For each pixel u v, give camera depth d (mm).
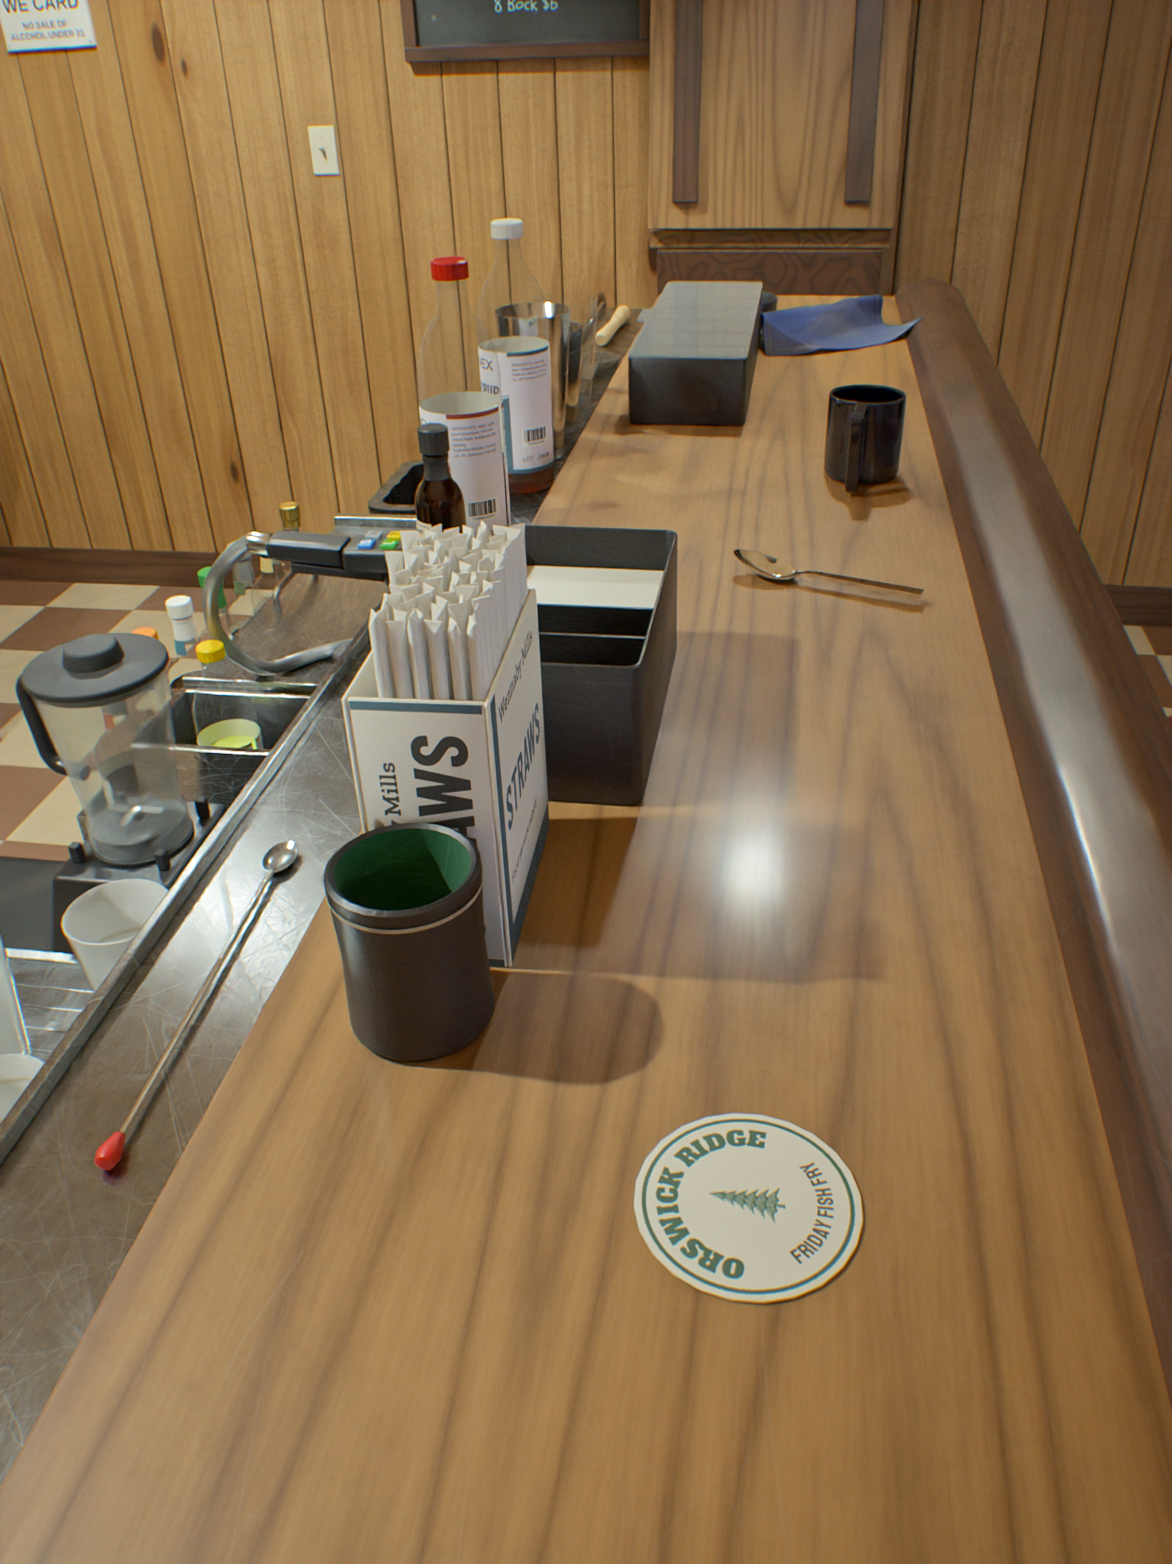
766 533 1222
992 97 2800
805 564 1152
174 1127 620
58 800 2821
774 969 671
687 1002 651
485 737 598
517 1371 476
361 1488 439
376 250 3216
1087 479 3239
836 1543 418
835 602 1078
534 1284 509
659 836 782
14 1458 475
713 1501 431
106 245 3322
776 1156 560
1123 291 2977
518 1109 591
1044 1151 559
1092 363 3080
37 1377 505
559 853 770
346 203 3164
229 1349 487
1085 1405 456
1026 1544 415
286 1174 561
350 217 3180
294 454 3569
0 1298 537
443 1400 467
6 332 3504
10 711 3198
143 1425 461
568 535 967
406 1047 611
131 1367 481
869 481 1329
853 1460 442
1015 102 2798
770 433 1507
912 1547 416
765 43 2690
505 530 675
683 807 810
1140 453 3180
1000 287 3019
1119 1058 587
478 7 2857
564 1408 463
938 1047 618
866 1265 512
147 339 3449
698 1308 497
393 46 2943
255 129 3098
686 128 2766
